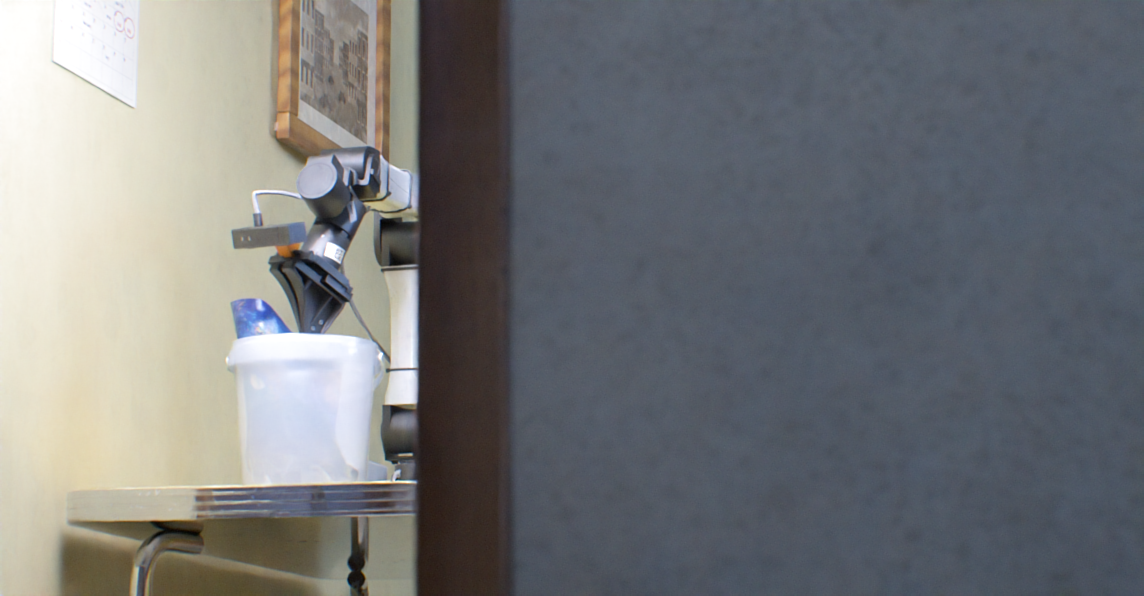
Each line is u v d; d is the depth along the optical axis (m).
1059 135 1.669
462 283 1.733
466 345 1.726
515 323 1.734
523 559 1.707
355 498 3.442
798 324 1.689
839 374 1.678
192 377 4.095
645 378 1.707
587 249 1.730
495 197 1.737
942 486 1.651
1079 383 1.641
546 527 1.707
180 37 4.108
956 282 1.670
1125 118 1.660
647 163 1.730
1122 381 1.635
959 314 1.666
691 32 1.737
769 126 1.715
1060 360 1.646
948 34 1.696
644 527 1.692
